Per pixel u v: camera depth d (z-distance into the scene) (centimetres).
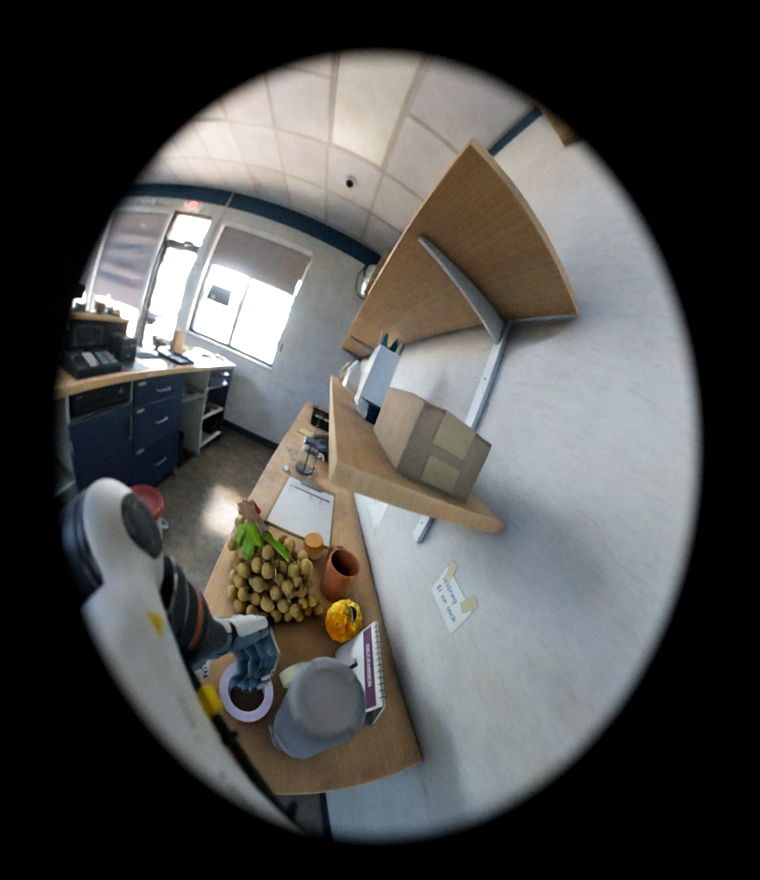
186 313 179.5
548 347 23.3
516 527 22.8
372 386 56.5
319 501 75.1
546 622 14.0
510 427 28.5
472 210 15.3
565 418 19.3
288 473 79.7
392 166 95.4
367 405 37.9
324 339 255.0
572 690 7.3
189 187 103.7
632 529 8.5
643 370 8.7
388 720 21.6
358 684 12.0
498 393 32.6
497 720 12.2
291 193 148.8
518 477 24.9
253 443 259.5
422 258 29.5
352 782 10.7
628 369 10.7
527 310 24.8
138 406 64.5
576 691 6.9
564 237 18.8
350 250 223.3
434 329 56.5
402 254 31.0
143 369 63.7
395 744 17.7
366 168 103.5
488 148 50.6
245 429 258.7
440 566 33.9
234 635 10.7
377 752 15.9
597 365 15.1
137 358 66.7
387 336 56.3
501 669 15.9
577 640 9.8
